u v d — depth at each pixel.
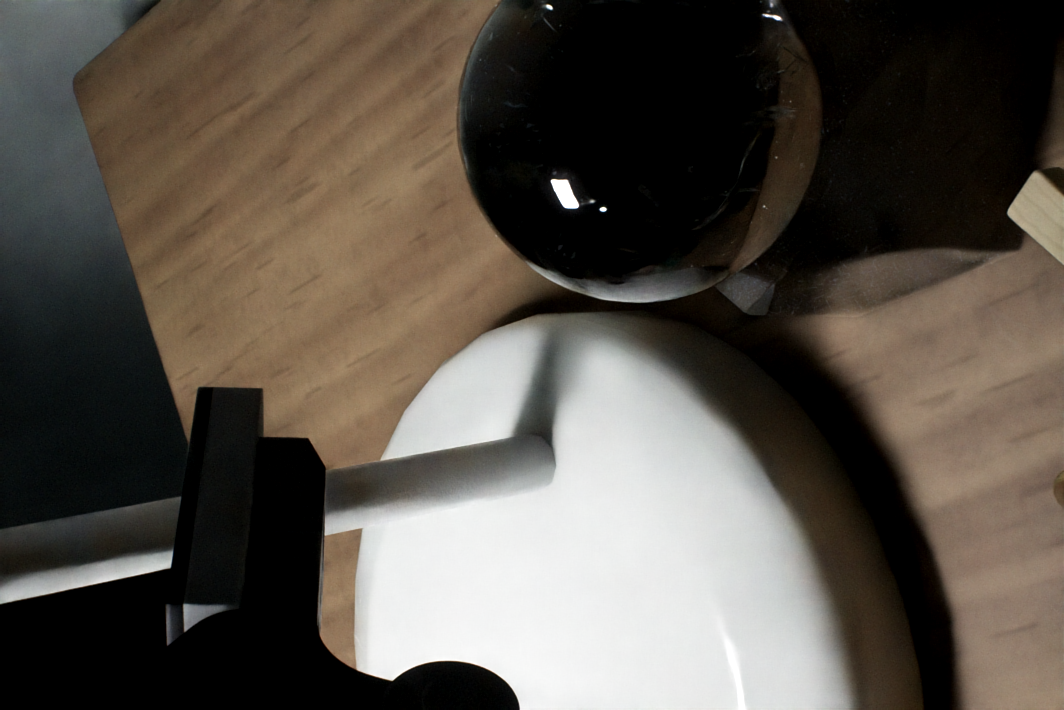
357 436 0.420
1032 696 0.316
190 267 0.452
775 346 0.340
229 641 0.180
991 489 0.315
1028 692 0.316
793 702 0.315
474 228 0.386
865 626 0.317
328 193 0.415
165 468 1.279
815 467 0.325
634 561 0.328
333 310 0.419
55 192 0.612
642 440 0.327
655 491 0.324
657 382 0.328
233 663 0.178
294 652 0.181
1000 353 0.310
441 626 0.364
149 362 0.922
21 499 1.202
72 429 1.026
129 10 0.486
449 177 0.389
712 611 0.318
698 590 0.320
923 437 0.322
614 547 0.331
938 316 0.317
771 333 0.340
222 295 0.445
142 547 0.280
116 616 1.386
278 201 0.427
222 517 0.198
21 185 0.594
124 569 0.280
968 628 0.322
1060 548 0.308
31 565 0.268
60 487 1.208
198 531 0.196
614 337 0.336
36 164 0.579
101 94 0.465
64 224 0.650
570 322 0.343
